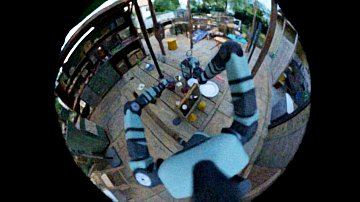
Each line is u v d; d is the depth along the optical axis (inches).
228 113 54.15
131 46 96.35
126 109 11.37
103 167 24.85
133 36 76.30
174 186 4.66
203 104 27.01
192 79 33.33
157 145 32.72
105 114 63.10
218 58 11.08
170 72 40.87
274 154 14.16
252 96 7.97
